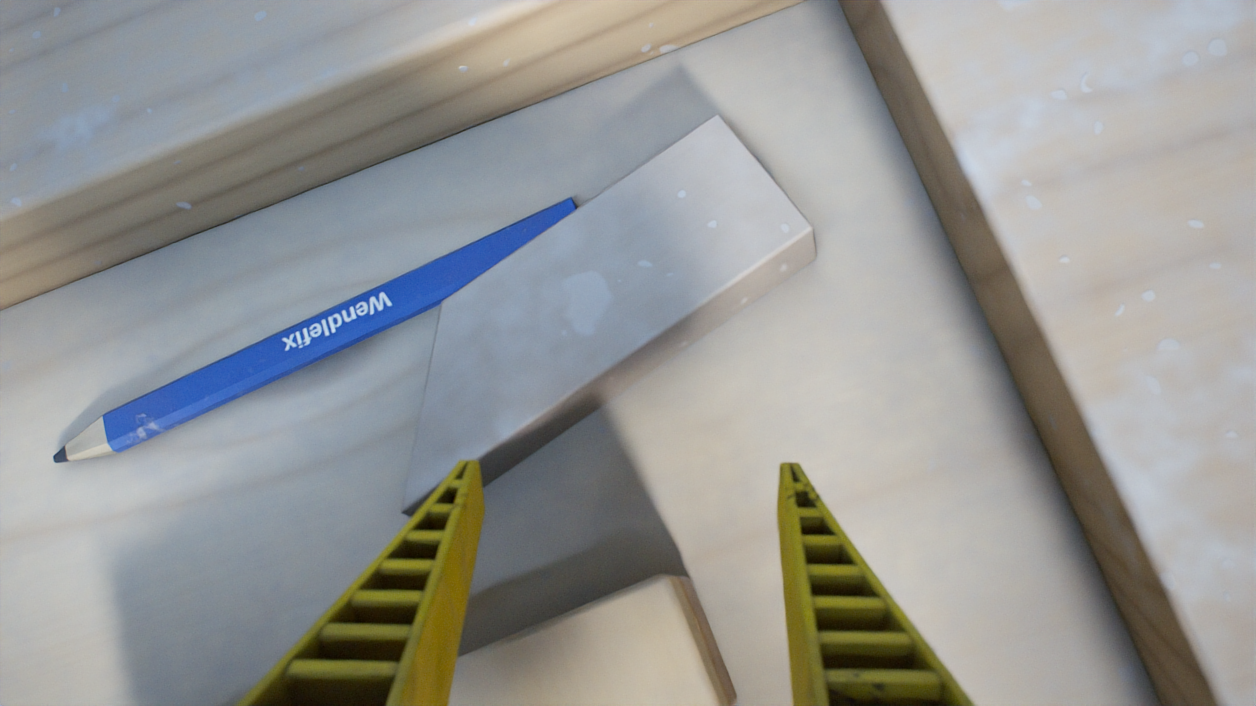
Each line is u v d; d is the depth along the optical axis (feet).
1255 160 0.756
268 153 1.020
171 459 1.029
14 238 1.024
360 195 1.087
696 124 1.033
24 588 1.015
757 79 1.035
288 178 1.064
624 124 1.050
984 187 0.792
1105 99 0.795
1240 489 0.685
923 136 0.889
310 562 0.963
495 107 1.057
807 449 0.903
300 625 0.944
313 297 1.057
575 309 0.919
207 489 1.010
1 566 1.029
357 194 1.088
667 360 0.951
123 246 1.086
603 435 0.945
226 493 1.004
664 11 0.999
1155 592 0.697
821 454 0.899
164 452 1.033
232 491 1.004
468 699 0.741
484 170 1.066
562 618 0.745
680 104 1.044
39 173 0.993
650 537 0.906
